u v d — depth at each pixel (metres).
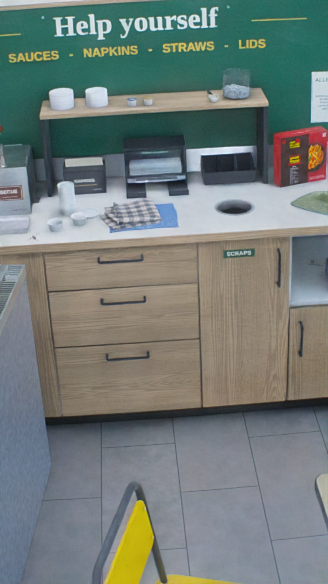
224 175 3.748
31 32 3.609
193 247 3.395
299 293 3.605
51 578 2.994
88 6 3.582
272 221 3.423
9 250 3.328
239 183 3.764
